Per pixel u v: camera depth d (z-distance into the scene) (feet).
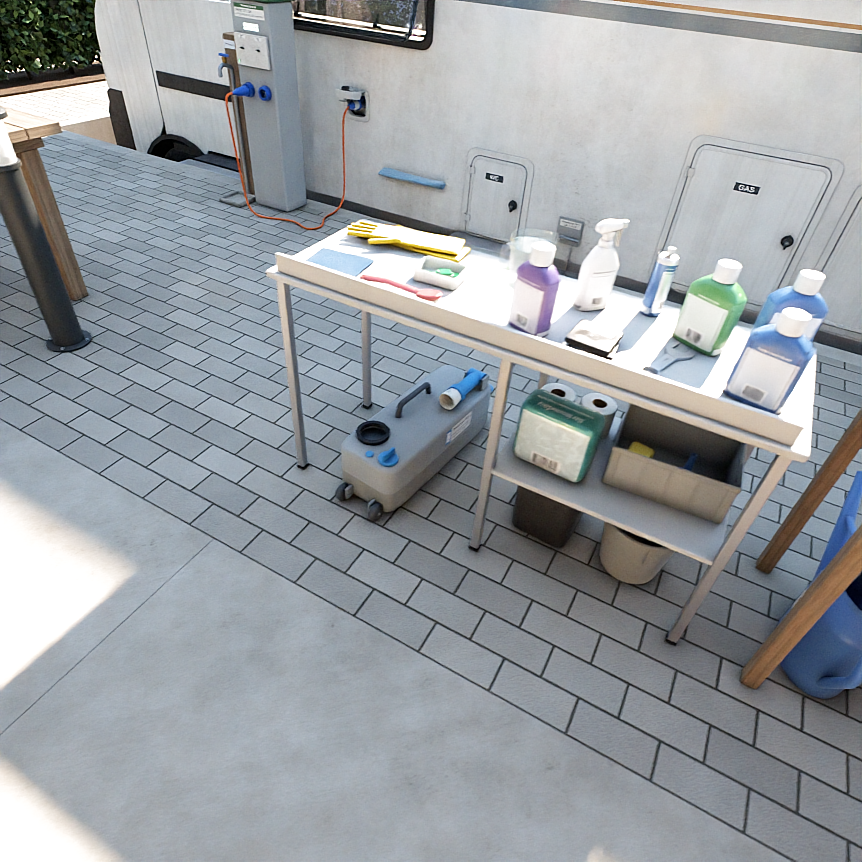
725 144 8.921
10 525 5.673
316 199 13.240
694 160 9.222
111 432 6.757
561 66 9.431
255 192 12.181
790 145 8.560
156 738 4.309
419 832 3.969
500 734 4.489
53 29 18.670
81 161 13.640
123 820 3.911
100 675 4.632
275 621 5.084
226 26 12.506
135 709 4.454
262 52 10.270
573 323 4.633
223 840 3.863
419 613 5.234
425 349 8.514
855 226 8.689
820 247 9.071
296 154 11.684
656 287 4.627
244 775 4.162
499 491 6.443
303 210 12.244
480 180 11.103
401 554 5.712
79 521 5.763
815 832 4.122
